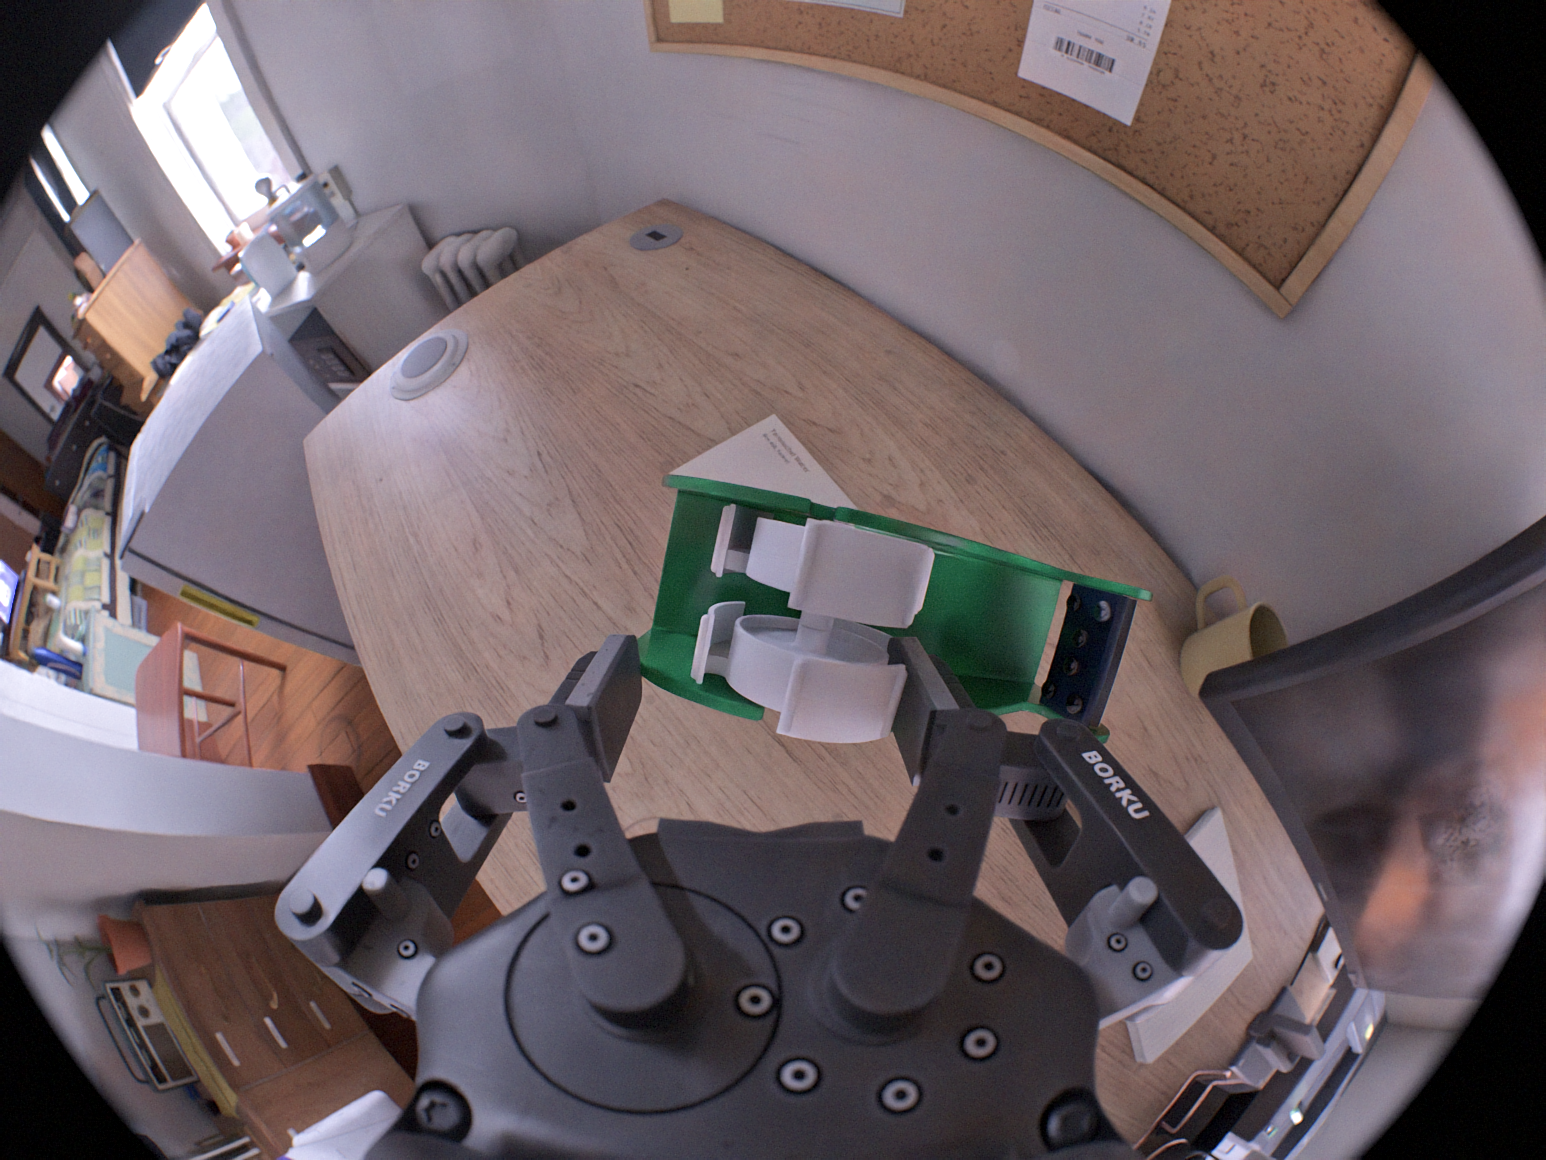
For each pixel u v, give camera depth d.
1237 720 0.178
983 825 0.055
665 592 0.171
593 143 0.636
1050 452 0.416
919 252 0.409
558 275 0.534
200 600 0.471
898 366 0.454
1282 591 0.278
